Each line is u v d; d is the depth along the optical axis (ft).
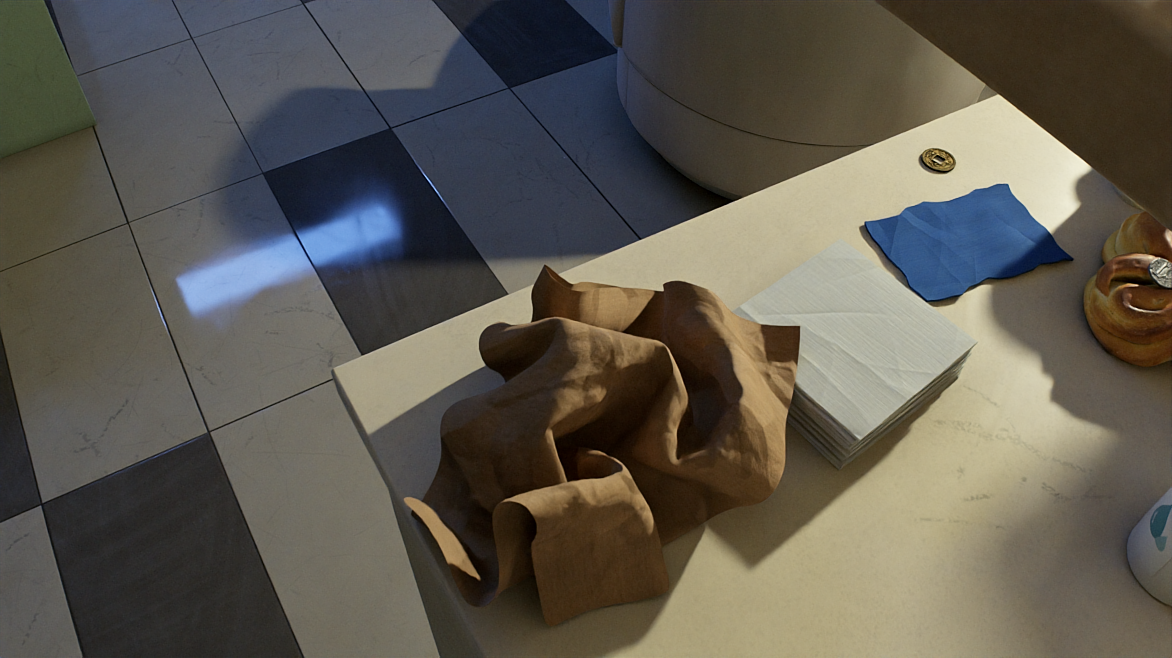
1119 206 2.612
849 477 2.056
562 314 2.059
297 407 5.664
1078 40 0.418
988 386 2.214
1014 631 1.842
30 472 5.332
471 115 7.363
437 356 2.234
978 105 2.872
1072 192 2.641
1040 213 2.583
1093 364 2.261
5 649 4.679
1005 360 2.263
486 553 1.918
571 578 1.817
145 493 5.276
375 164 6.998
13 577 4.928
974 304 2.370
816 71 5.509
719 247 2.469
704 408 2.042
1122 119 0.415
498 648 1.808
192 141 7.136
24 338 5.936
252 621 4.838
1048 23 0.429
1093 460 2.092
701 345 2.020
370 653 4.756
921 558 1.940
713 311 2.059
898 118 5.848
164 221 6.603
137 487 5.298
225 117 7.314
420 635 4.824
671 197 6.841
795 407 2.094
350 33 8.022
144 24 8.105
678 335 2.073
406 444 2.084
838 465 2.065
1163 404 2.191
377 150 7.095
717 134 6.202
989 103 2.880
